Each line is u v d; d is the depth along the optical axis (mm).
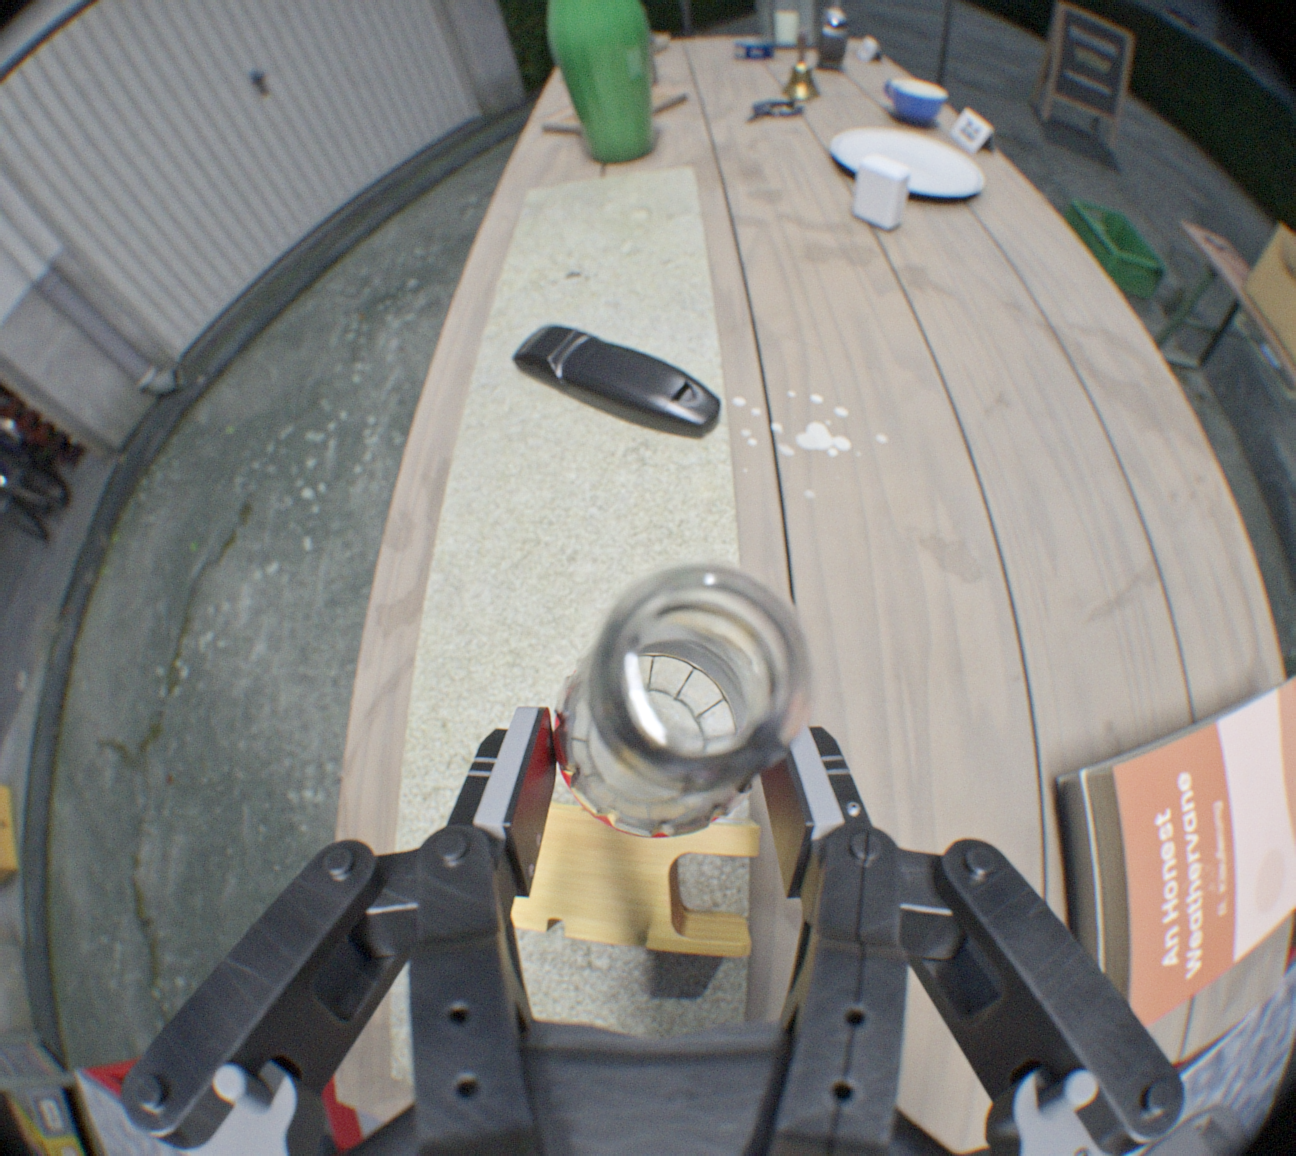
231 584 1363
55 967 921
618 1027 230
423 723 316
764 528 331
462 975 51
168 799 1122
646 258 459
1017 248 407
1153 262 1141
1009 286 386
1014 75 2339
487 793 88
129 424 1887
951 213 440
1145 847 158
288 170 1952
